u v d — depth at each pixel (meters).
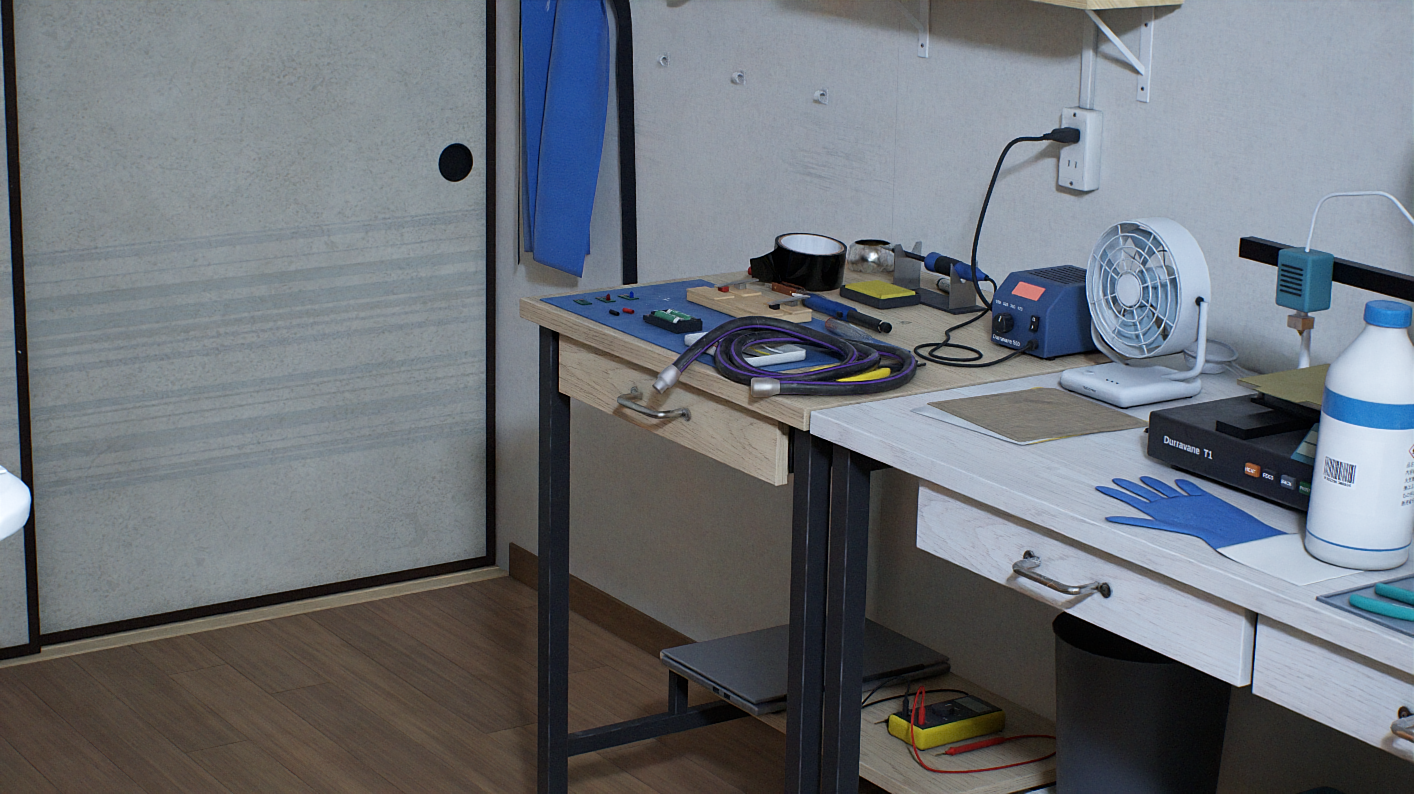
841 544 2.915
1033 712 3.433
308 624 4.405
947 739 3.316
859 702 2.969
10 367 4.108
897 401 2.944
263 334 4.364
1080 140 3.276
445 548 4.644
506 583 4.625
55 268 4.143
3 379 4.106
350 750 3.895
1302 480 2.546
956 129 3.509
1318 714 2.342
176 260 4.251
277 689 4.121
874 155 3.662
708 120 3.988
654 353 3.146
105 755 3.856
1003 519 2.672
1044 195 3.381
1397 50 2.872
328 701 4.078
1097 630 3.096
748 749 3.929
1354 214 2.953
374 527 4.557
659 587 4.267
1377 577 2.391
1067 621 3.059
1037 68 3.362
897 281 3.454
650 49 4.095
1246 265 3.101
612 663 4.261
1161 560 2.463
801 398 2.948
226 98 4.237
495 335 4.604
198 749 3.885
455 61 4.446
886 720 3.380
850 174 3.713
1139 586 2.517
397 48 4.383
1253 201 3.079
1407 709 2.251
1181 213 3.180
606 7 4.185
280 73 4.279
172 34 4.164
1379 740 2.286
